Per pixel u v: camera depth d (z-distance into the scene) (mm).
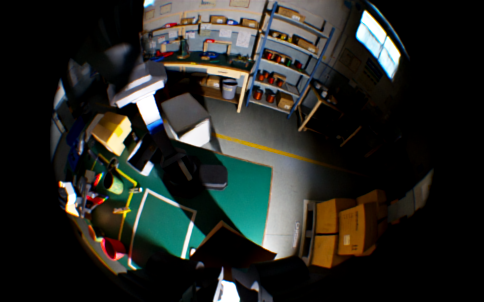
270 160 1510
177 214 379
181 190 432
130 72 65
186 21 1069
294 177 1423
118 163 404
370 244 288
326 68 1509
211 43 1589
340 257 468
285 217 1103
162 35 1357
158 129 253
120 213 277
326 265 475
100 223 173
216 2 916
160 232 310
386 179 1845
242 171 553
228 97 1878
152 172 449
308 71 1682
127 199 333
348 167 1730
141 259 190
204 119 1166
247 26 1127
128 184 374
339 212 764
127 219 279
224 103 2018
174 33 1368
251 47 1585
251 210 453
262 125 1863
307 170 1522
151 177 434
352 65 1218
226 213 428
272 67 1813
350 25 634
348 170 1684
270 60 1407
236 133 1666
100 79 1368
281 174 1418
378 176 1813
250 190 506
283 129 1911
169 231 326
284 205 1187
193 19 1083
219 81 1974
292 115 2220
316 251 709
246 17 1147
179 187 423
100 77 1330
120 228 233
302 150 1724
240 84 2219
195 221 382
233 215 428
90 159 321
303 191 1322
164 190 421
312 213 1155
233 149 1504
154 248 255
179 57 1341
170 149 318
